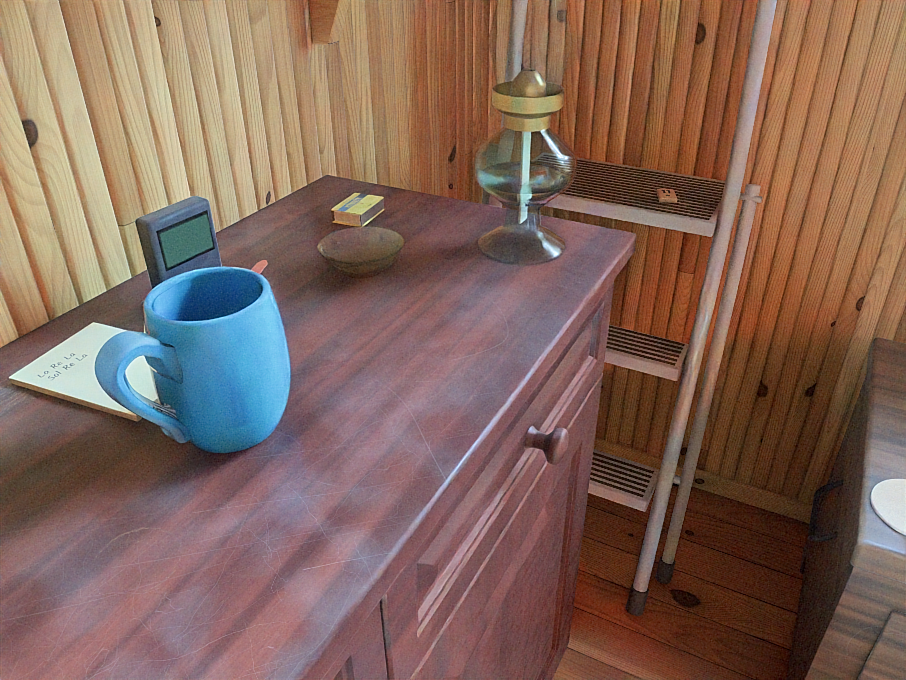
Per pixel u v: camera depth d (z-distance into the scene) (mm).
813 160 1173
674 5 1160
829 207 1197
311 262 745
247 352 454
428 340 618
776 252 1274
